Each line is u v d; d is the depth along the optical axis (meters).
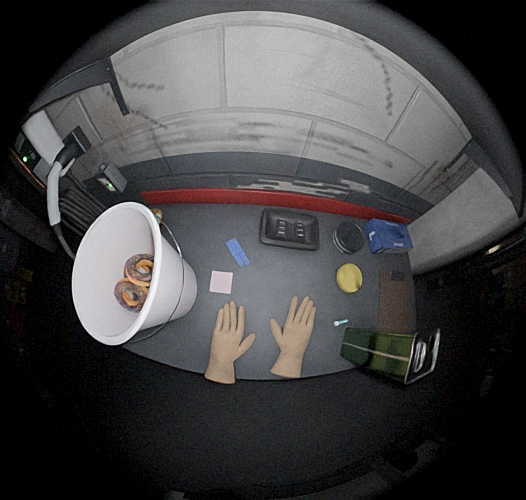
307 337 0.369
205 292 0.431
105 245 0.254
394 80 0.092
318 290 0.455
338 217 0.560
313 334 0.405
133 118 0.195
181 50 0.082
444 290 1.384
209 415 0.817
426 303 1.303
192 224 0.507
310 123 0.258
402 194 0.400
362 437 0.624
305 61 0.123
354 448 0.542
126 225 0.273
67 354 0.614
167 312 0.259
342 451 0.551
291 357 0.345
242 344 0.369
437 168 0.233
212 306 0.418
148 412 0.693
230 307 0.409
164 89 0.156
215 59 0.120
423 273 0.676
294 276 0.467
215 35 0.068
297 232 0.501
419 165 0.262
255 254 0.484
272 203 0.537
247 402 0.915
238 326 0.389
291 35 0.073
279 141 0.316
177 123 0.249
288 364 0.338
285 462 0.540
